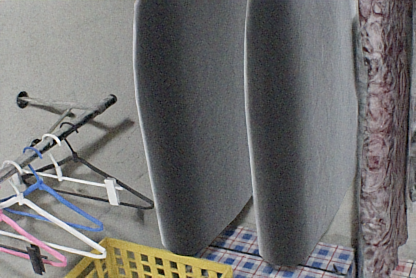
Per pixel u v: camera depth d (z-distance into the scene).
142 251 1.909
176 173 1.587
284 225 1.511
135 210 2.149
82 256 1.913
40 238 1.735
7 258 1.630
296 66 1.373
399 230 1.811
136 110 2.087
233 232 2.360
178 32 1.480
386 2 1.346
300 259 1.568
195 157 1.606
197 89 1.565
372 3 1.284
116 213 2.050
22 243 1.674
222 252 2.258
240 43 1.748
